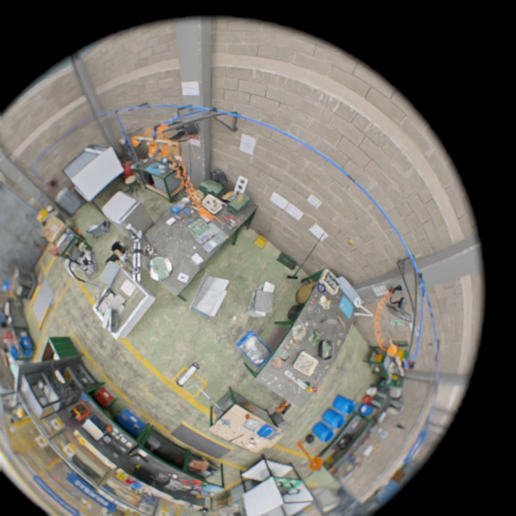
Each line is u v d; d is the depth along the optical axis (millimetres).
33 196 1913
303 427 2558
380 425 1434
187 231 2484
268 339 3020
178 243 2474
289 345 2159
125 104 1402
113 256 2965
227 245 3397
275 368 2091
